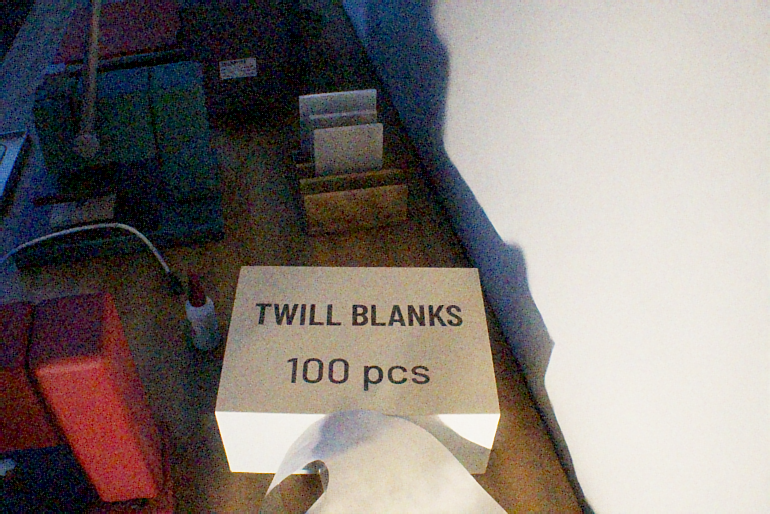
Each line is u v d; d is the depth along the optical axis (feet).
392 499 1.681
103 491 1.712
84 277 2.541
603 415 1.758
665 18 1.246
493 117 2.241
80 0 4.257
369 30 3.860
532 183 2.021
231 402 1.795
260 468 1.954
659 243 1.412
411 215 2.871
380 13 3.544
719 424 1.259
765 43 0.986
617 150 1.524
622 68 1.440
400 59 3.285
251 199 2.919
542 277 2.046
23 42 4.196
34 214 2.659
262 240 2.728
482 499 1.808
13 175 3.005
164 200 2.762
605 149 1.577
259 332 1.979
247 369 1.879
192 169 2.656
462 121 2.548
